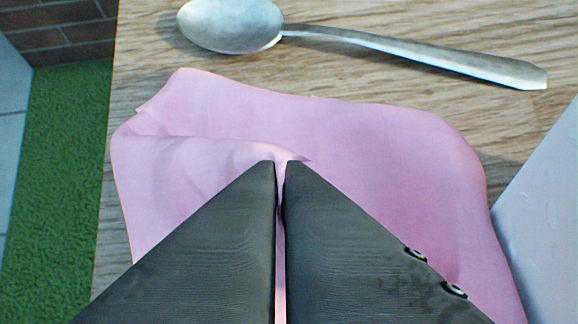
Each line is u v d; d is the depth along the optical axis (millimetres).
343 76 259
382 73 258
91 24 1101
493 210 182
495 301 166
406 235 198
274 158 127
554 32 261
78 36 1128
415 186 191
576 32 259
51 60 1188
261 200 106
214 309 72
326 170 224
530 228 157
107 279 221
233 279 79
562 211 137
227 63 270
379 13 277
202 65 271
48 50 1158
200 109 246
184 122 244
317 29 257
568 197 133
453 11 273
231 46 269
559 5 268
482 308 168
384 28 271
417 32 268
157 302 74
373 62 262
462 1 275
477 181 182
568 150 127
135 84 268
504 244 179
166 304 73
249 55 271
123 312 71
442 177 184
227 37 275
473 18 269
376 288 77
